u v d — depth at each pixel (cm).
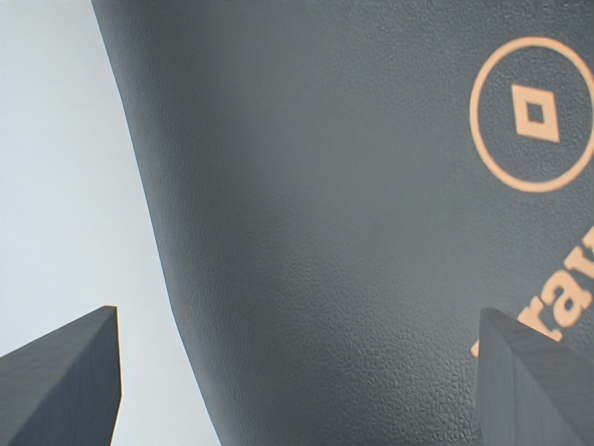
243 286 20.6
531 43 19.9
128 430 25.8
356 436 19.5
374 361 19.4
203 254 21.1
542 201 19.3
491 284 19.2
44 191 26.9
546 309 19.0
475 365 19.0
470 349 19.1
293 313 20.0
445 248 19.4
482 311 14.2
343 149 20.0
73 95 27.3
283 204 20.2
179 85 21.3
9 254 26.7
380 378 19.4
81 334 13.3
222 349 21.2
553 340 13.2
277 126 20.4
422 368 19.2
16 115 27.3
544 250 19.1
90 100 27.2
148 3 21.7
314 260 19.9
